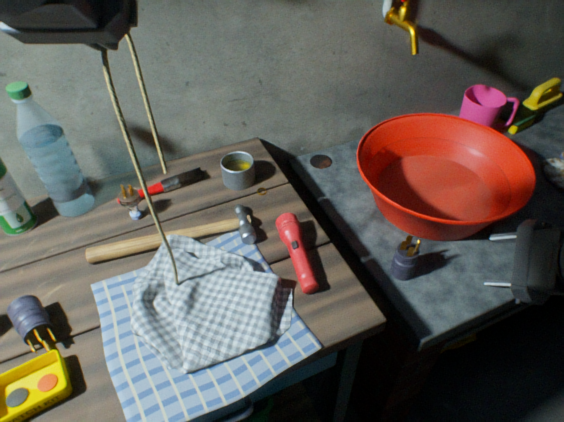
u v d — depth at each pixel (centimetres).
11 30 35.7
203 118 96.3
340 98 109.5
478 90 120.0
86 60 77.8
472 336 156.7
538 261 57.5
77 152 88.9
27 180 88.1
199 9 80.4
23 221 82.0
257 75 95.0
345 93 109.1
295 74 99.0
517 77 134.5
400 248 83.7
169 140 96.3
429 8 102.7
